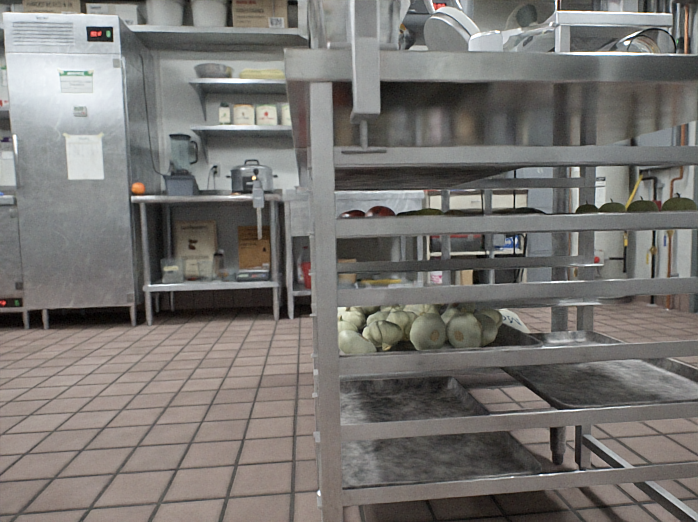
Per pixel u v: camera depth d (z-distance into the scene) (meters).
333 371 0.629
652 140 3.476
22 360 2.454
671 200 0.771
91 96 3.035
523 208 1.020
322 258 0.616
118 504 1.148
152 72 3.687
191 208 3.865
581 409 0.698
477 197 3.598
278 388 1.945
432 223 0.653
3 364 2.389
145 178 3.448
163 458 1.373
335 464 0.639
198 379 2.083
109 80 3.038
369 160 0.637
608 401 0.781
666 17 0.926
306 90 0.636
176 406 1.778
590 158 0.669
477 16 3.983
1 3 3.606
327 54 0.592
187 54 3.771
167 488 1.217
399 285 2.113
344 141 1.031
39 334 3.066
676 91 0.683
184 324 3.294
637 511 1.075
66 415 1.709
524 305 1.156
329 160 0.607
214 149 3.848
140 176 3.343
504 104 0.736
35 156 3.028
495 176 4.105
